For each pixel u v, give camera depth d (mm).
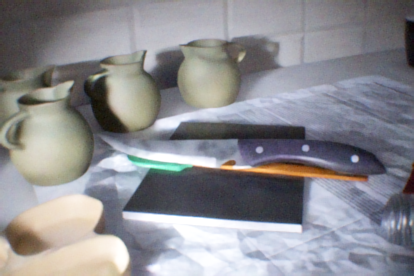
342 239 397
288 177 485
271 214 423
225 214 426
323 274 357
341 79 828
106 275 359
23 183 513
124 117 613
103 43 835
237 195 456
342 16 1073
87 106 745
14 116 462
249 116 674
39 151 474
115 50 851
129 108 609
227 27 942
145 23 859
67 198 435
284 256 381
